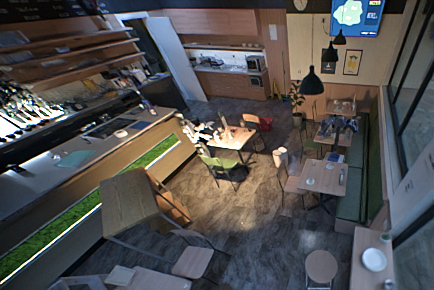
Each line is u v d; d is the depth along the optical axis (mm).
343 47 3437
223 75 5426
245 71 5261
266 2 4064
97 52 3654
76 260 2324
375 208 2007
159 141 3187
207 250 2030
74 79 3423
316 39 3440
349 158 3087
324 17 3160
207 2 4322
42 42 2866
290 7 3167
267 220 2809
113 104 3666
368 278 1258
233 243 2560
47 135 2924
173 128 3393
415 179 1274
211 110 5442
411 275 2244
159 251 2495
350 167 2940
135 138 2694
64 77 3301
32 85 2853
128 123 2949
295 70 3969
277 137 4394
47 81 2986
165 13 4714
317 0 3016
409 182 1323
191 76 5271
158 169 3242
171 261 2400
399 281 2200
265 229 2704
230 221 2806
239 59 5461
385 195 1826
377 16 2920
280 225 2746
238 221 2804
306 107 4599
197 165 3723
